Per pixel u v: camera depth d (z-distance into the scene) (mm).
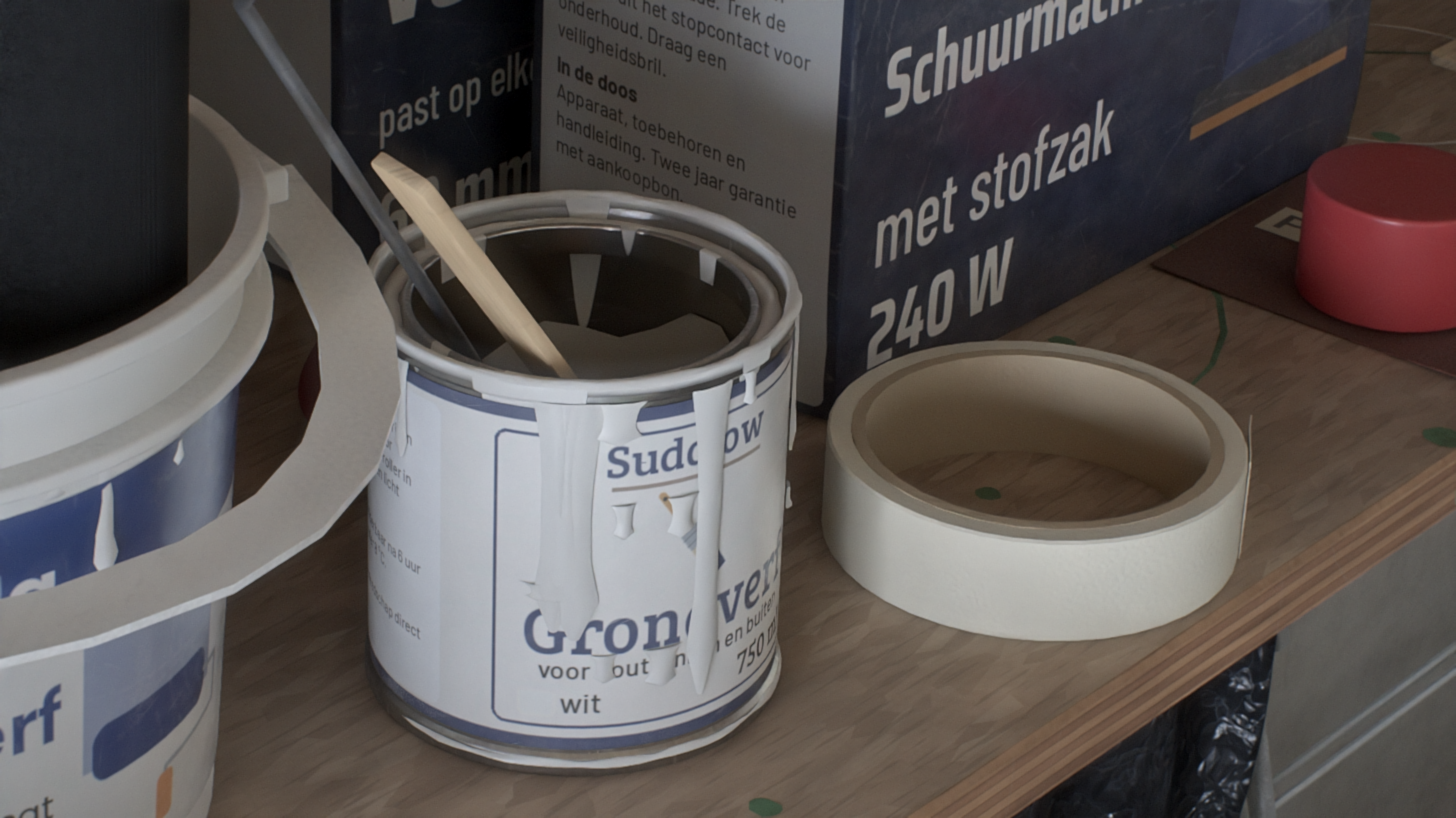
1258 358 921
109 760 676
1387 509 862
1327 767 1700
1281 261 967
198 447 668
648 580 732
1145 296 948
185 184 667
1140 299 947
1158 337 929
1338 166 944
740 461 733
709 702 754
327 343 685
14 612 614
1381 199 928
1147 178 951
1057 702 780
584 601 729
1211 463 821
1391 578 1797
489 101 936
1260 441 883
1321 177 938
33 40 632
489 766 751
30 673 652
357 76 899
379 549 754
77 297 654
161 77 647
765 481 744
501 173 949
